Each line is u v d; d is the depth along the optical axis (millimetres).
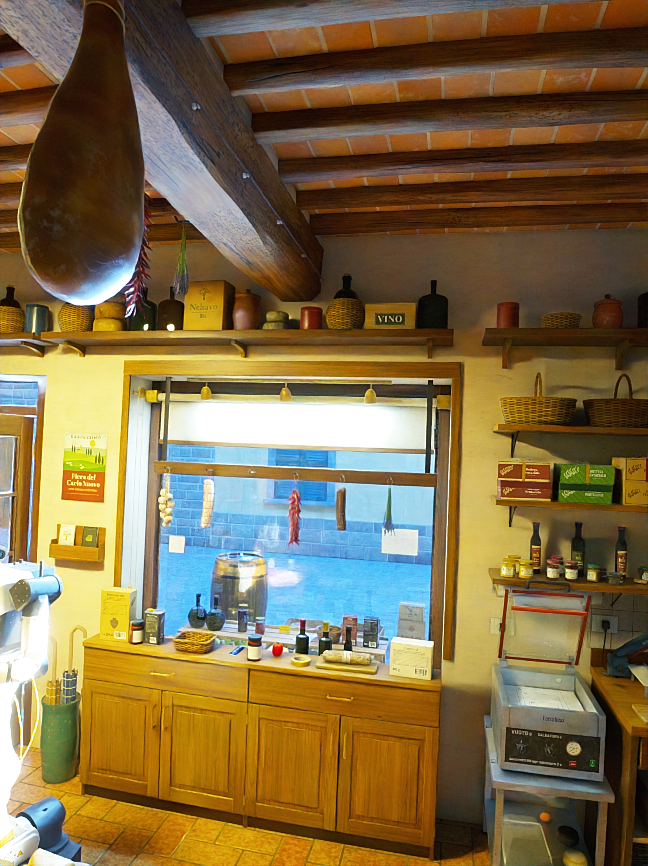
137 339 3294
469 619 3038
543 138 2151
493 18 1555
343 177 2409
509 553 3011
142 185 1069
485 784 2906
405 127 2001
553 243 3032
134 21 1267
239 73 1790
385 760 2736
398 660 2799
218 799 2900
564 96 1867
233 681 2911
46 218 866
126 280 1049
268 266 2714
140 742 3005
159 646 3069
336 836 2801
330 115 2017
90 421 3561
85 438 3558
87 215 907
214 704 2927
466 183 2529
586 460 2951
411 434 3377
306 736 2822
